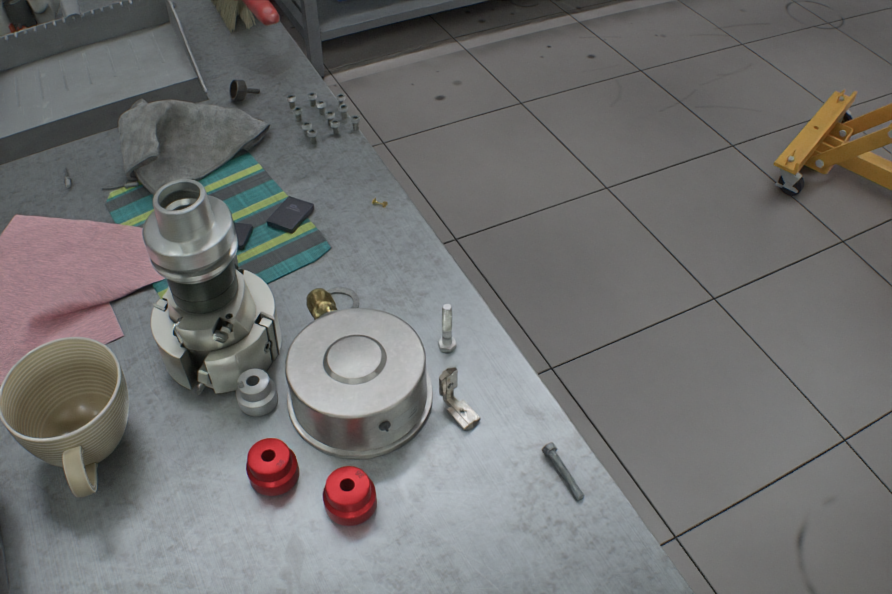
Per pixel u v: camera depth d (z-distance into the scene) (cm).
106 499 54.9
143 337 65.3
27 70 95.8
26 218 76.0
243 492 55.4
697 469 155.8
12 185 80.0
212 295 57.1
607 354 176.5
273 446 55.1
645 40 270.7
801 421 162.6
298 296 68.2
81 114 87.4
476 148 228.3
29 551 51.9
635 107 242.1
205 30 101.0
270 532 53.3
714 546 144.3
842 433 160.1
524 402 60.4
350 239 72.9
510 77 254.1
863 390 167.5
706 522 147.8
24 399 55.9
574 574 50.8
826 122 219.9
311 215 75.3
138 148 75.9
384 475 56.3
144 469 56.6
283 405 60.5
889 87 252.5
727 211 208.7
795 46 269.8
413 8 252.2
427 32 275.1
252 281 63.8
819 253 197.3
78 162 82.2
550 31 274.8
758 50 267.1
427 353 63.8
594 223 205.9
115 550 52.2
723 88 249.9
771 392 168.1
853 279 190.8
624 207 210.0
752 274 192.5
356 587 50.5
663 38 271.8
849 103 223.8
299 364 57.4
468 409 59.4
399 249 71.9
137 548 52.3
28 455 57.4
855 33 278.1
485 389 61.3
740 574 140.1
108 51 97.6
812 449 157.8
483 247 200.4
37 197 78.4
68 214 76.4
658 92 247.9
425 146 229.4
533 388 61.2
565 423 59.0
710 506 150.1
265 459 55.5
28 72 95.4
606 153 226.1
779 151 226.8
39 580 50.5
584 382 171.4
